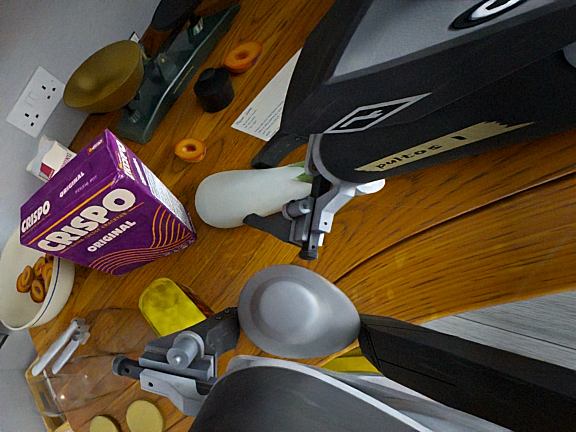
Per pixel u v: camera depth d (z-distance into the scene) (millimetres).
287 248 232
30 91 438
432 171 183
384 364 94
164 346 123
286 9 298
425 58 79
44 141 481
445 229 172
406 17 81
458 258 167
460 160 179
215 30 342
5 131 474
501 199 169
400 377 91
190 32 366
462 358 78
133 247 314
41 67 416
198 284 310
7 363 1011
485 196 170
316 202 151
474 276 163
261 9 324
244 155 295
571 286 154
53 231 255
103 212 234
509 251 162
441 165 182
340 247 198
